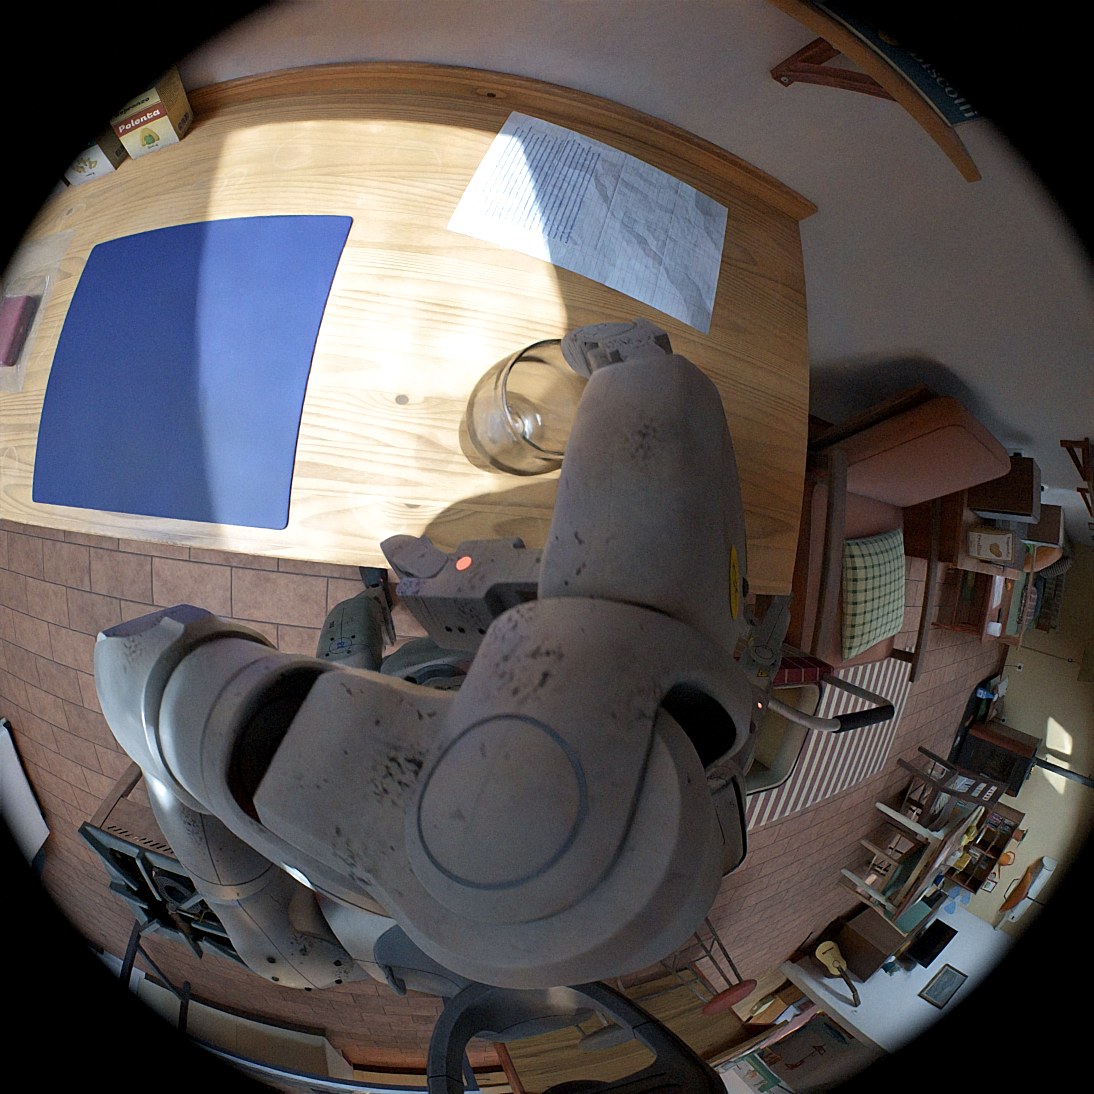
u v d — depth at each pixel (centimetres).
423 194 34.9
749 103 29.5
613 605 7.6
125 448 28.9
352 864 5.9
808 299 74.0
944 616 225.1
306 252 32.4
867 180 34.6
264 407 33.5
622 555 8.8
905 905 163.1
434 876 5.1
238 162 27.2
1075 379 43.0
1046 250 21.3
